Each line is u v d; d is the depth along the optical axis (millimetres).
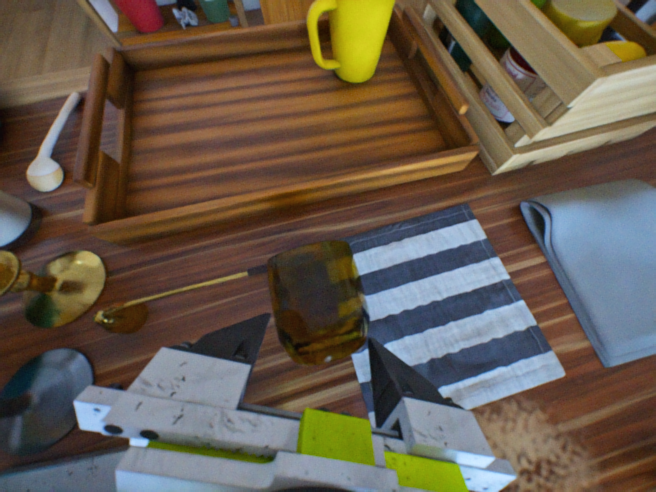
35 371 202
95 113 252
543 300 231
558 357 213
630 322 217
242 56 351
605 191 257
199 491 76
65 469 175
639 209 243
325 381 207
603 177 282
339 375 209
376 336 219
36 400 189
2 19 1635
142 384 91
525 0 206
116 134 285
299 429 92
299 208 269
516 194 274
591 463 187
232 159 284
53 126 293
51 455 190
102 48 1529
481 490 120
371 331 221
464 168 288
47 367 203
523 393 203
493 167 278
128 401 85
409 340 218
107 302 232
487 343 216
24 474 174
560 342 218
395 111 311
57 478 173
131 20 1368
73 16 1650
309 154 286
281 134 298
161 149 289
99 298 233
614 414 198
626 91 196
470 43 265
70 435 194
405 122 304
